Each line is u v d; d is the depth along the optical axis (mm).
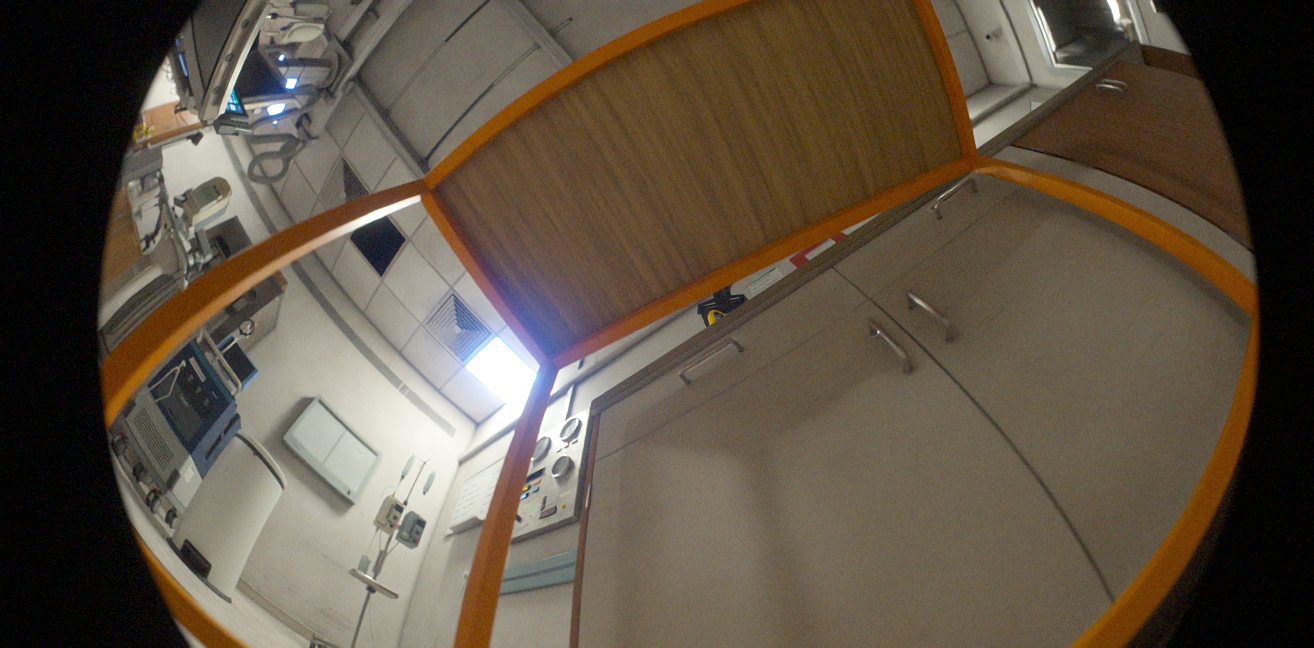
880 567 274
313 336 2083
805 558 335
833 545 326
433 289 2724
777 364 607
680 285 672
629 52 451
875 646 212
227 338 933
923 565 245
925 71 467
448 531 2136
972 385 340
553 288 654
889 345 476
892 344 430
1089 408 200
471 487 2448
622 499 587
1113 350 199
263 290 1388
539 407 592
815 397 503
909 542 273
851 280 636
